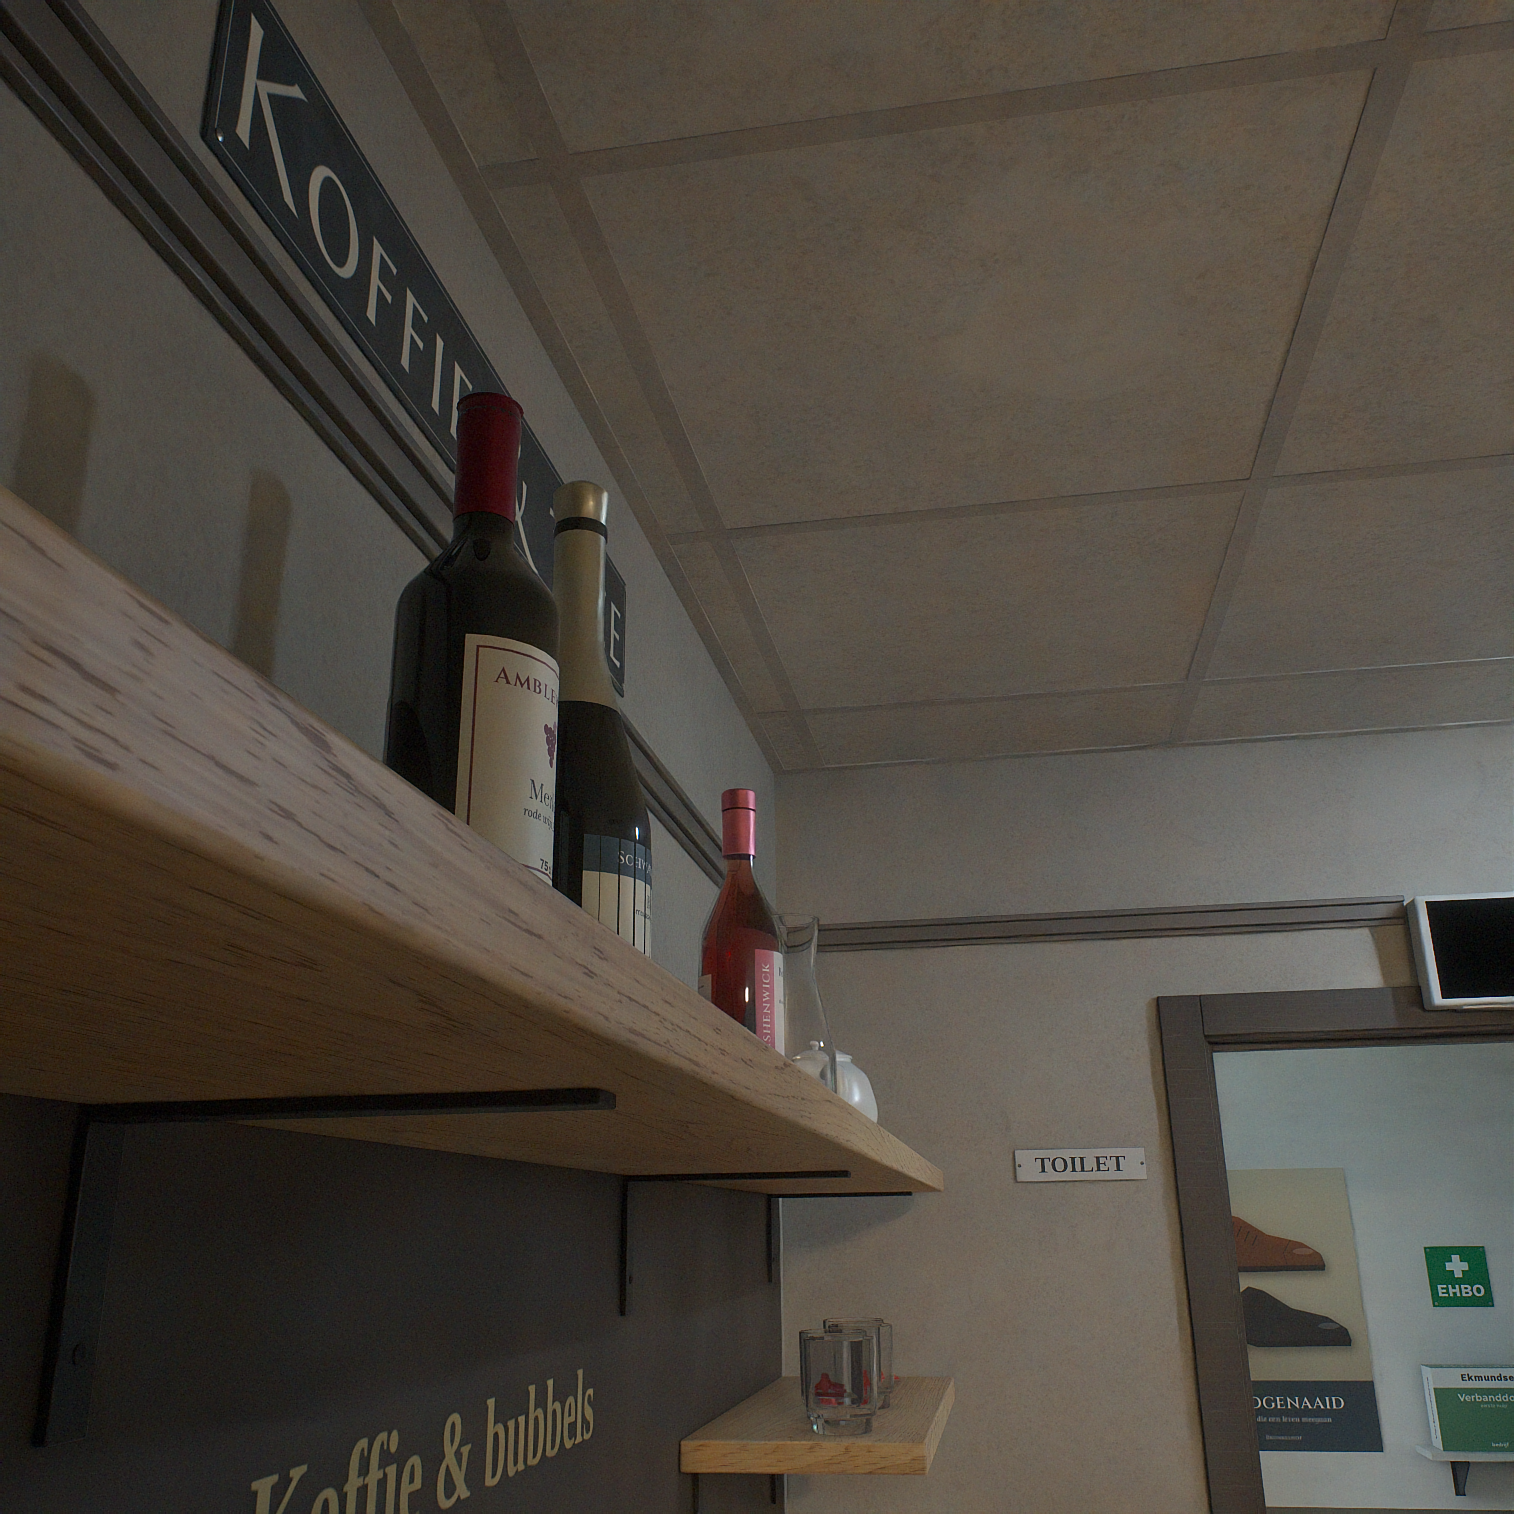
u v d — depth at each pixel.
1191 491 1.532
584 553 0.804
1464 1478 3.471
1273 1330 3.705
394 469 0.875
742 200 1.092
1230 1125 3.888
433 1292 0.852
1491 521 1.611
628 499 1.528
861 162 1.055
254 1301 0.653
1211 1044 2.232
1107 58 0.964
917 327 1.249
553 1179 1.089
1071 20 0.933
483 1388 0.920
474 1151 0.885
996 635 1.902
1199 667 2.017
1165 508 1.571
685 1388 1.461
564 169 1.055
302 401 0.778
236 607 0.707
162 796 0.179
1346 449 1.457
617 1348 1.228
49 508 0.568
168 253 0.659
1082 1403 2.062
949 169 1.063
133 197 0.628
